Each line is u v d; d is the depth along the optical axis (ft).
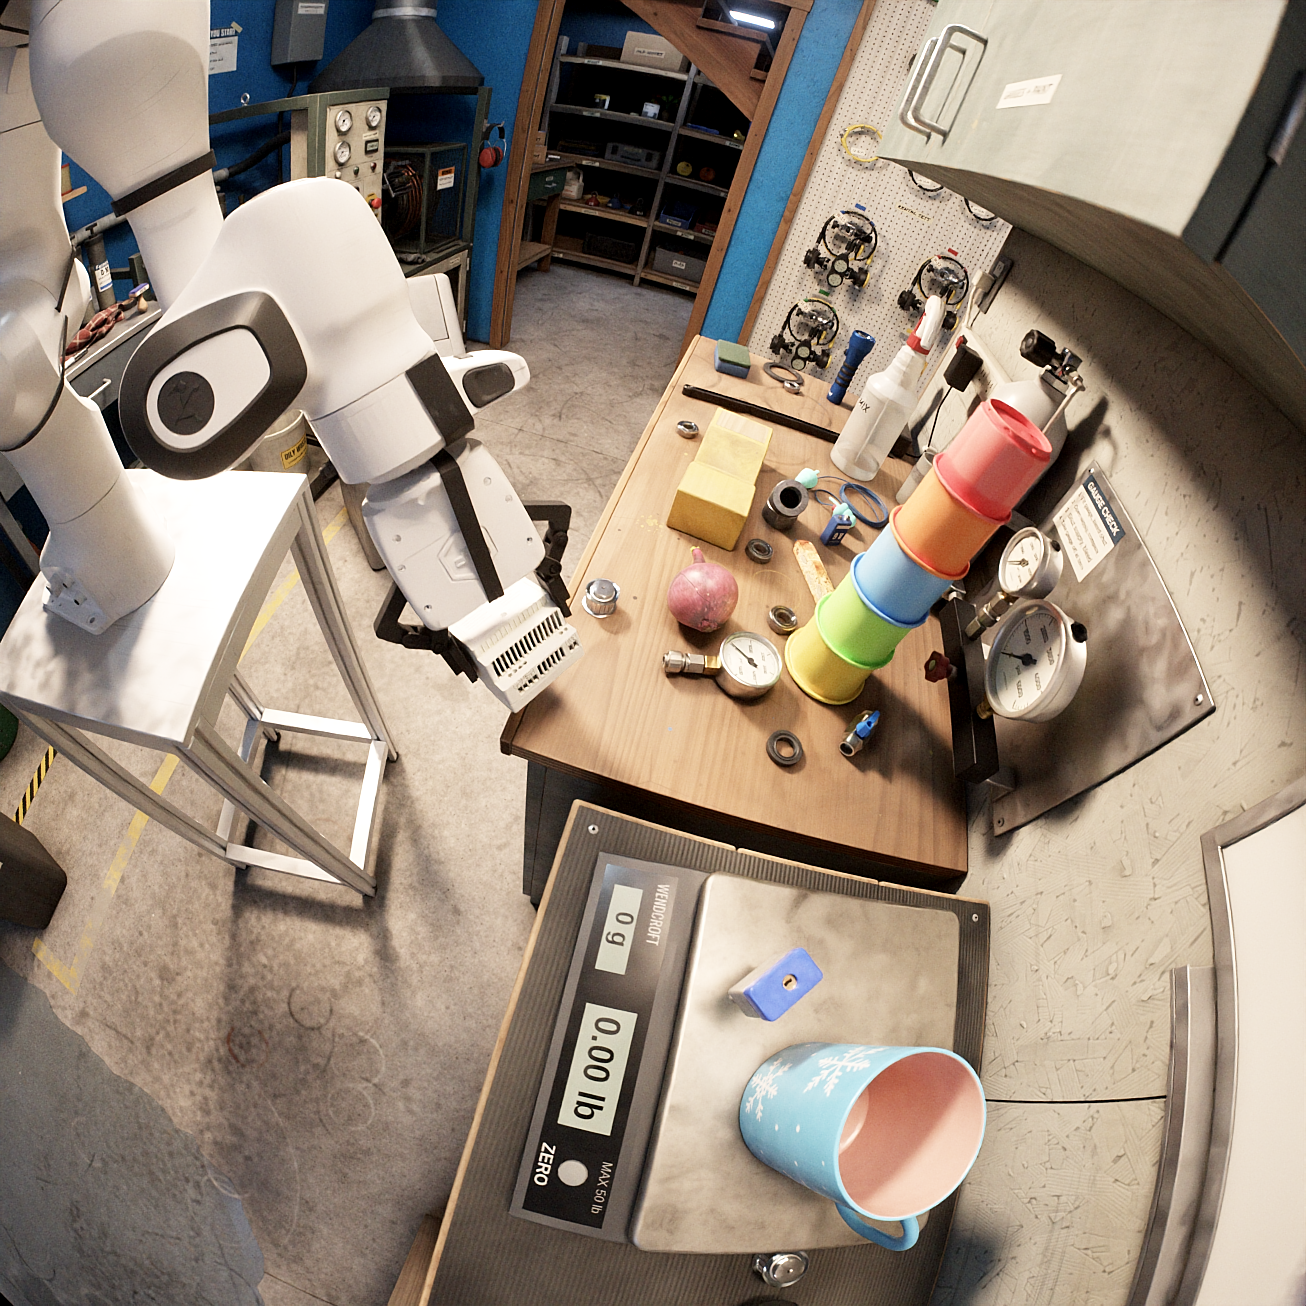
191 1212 1.446
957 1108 0.649
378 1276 1.724
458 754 4.428
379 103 3.214
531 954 1.124
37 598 1.294
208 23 0.287
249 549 1.730
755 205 5.883
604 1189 0.747
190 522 1.720
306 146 2.998
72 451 0.959
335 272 0.654
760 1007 0.813
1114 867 1.029
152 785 3.372
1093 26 0.320
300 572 2.326
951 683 1.691
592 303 10.379
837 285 6.158
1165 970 0.733
